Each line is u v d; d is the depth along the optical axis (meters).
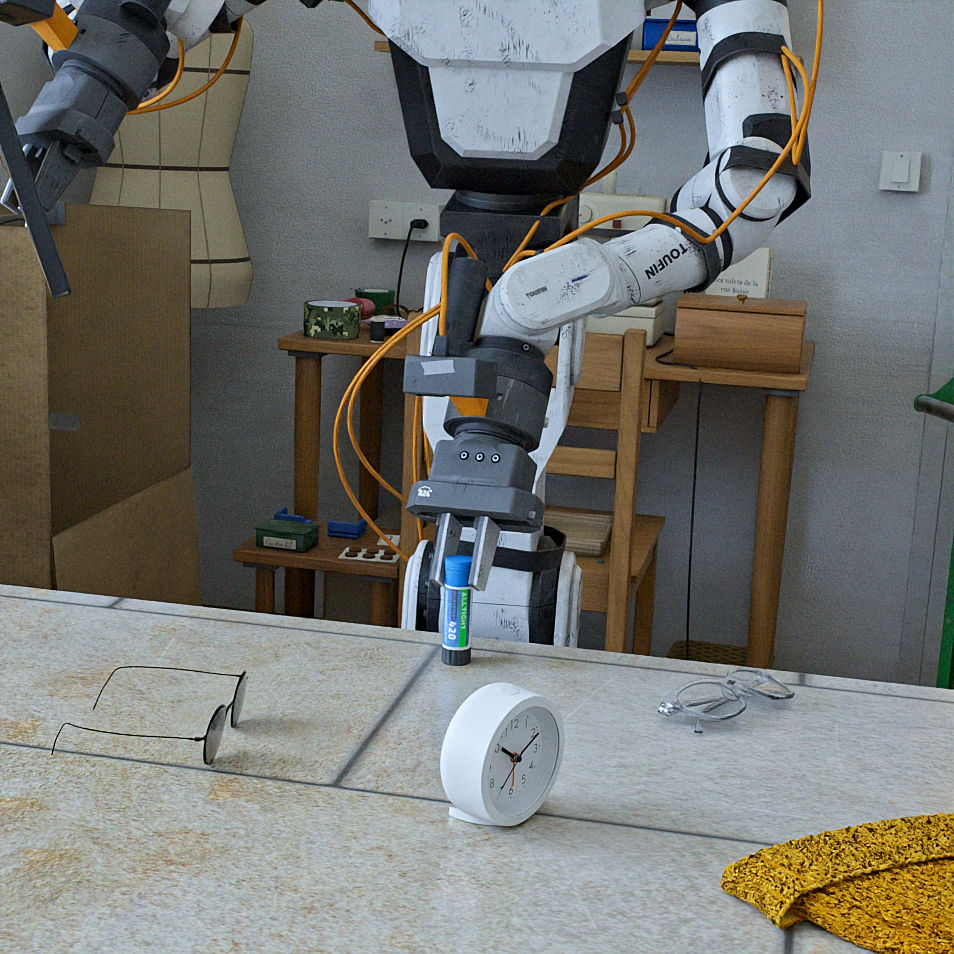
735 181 1.468
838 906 0.956
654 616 3.373
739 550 3.301
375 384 3.329
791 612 3.303
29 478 2.246
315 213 3.358
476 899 0.977
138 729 1.215
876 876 0.993
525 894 0.986
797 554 3.275
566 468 2.520
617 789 1.145
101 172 3.081
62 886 0.970
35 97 3.152
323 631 1.459
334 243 3.362
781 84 1.525
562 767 1.179
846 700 1.342
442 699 1.304
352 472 3.461
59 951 0.897
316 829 1.061
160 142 3.027
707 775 1.176
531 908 0.969
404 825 1.073
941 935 0.930
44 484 2.242
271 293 3.417
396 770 1.161
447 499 1.375
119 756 1.164
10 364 2.215
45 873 0.985
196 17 1.491
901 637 3.251
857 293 3.138
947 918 0.938
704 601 3.341
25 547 2.271
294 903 0.962
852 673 3.301
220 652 1.392
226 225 3.111
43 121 1.420
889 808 1.133
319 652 1.403
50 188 1.408
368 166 3.310
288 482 3.501
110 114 1.430
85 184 3.391
